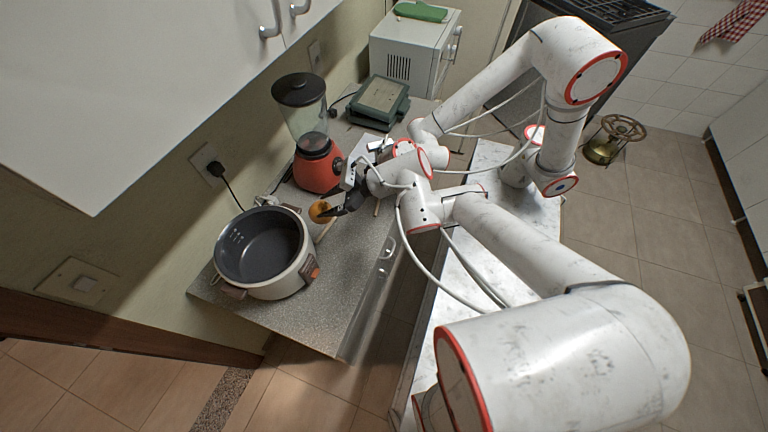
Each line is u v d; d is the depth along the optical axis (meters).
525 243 0.383
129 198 0.601
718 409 1.376
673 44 2.068
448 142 2.259
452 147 2.286
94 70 0.256
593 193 2.126
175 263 0.768
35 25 0.215
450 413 0.278
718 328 1.587
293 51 0.953
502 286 0.879
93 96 0.261
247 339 1.276
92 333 0.606
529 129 0.977
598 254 1.841
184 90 0.340
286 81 0.758
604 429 0.196
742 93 2.148
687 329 1.583
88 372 1.445
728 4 1.820
